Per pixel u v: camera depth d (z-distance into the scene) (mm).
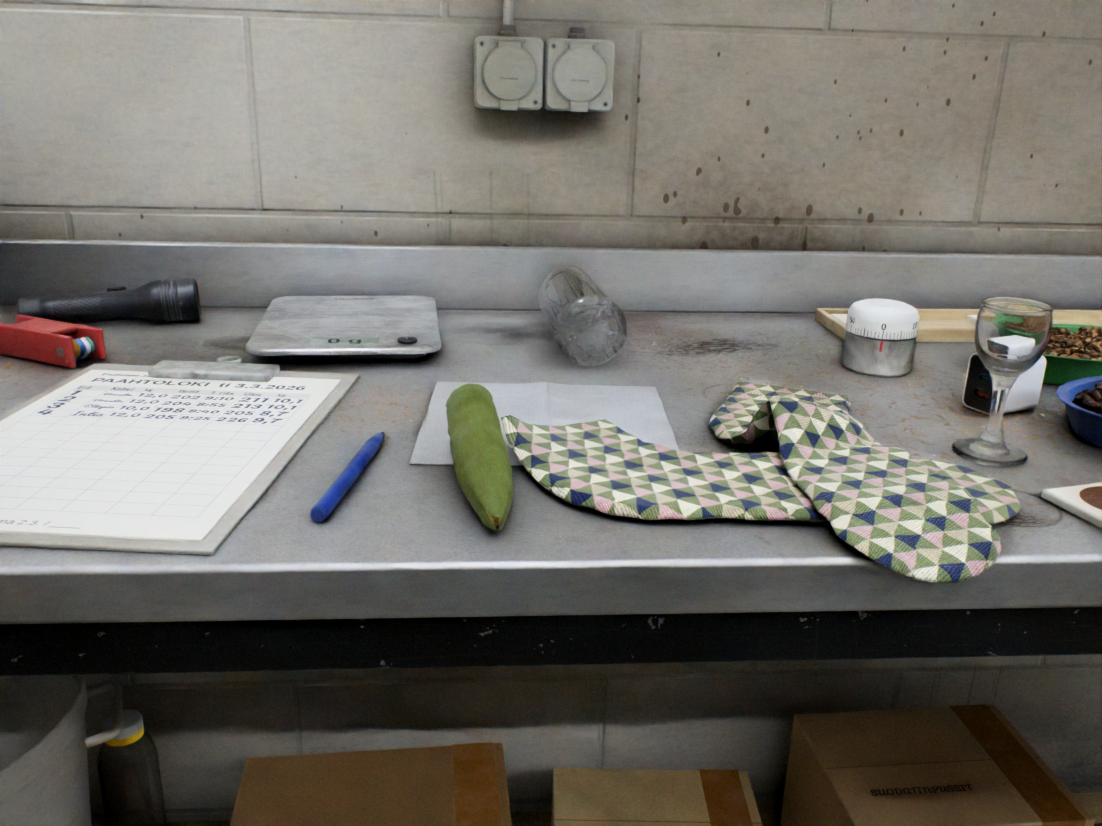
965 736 1148
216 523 544
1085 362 834
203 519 546
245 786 1091
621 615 564
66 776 942
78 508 556
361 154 1033
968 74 1053
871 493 575
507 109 972
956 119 1068
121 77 990
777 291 1092
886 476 602
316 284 1050
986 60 1049
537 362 884
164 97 999
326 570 510
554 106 978
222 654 553
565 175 1056
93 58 982
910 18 1029
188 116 1007
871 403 796
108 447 646
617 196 1068
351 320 940
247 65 995
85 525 535
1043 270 1107
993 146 1081
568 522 566
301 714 1261
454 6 991
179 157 1020
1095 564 544
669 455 645
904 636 584
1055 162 1093
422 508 579
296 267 1042
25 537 523
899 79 1049
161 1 969
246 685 1240
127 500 568
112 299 954
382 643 559
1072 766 1388
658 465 630
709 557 529
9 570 497
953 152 1080
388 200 1051
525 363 880
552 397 771
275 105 1010
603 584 525
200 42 985
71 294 953
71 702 1051
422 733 1285
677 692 1294
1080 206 1112
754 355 927
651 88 1033
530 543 539
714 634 574
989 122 1072
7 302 1031
